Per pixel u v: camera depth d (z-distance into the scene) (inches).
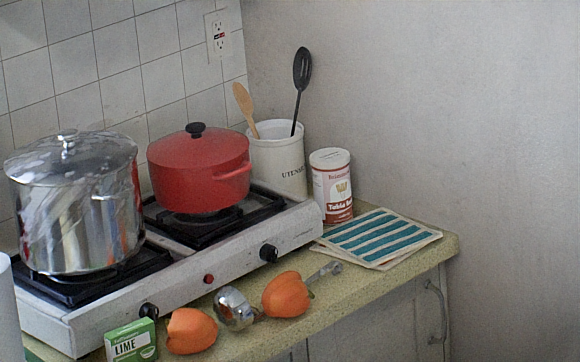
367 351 117.85
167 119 129.05
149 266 110.53
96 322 104.84
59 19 119.57
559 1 106.55
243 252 113.68
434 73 117.54
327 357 114.21
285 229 116.45
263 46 132.03
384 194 125.60
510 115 112.87
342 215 123.49
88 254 107.09
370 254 117.01
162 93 128.19
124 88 125.25
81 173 105.79
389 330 119.30
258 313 110.68
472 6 112.74
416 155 121.50
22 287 109.51
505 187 115.23
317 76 127.82
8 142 118.09
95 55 122.61
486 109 114.51
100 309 105.40
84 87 122.36
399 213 124.86
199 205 115.42
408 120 121.10
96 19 122.09
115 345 103.22
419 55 118.21
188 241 114.07
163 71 127.87
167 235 115.89
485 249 118.61
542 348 116.93
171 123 129.43
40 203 106.05
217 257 112.17
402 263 116.44
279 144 125.24
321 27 125.78
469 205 118.60
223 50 131.95
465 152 117.36
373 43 121.68
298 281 109.43
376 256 116.56
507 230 116.30
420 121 120.12
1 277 99.96
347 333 115.38
